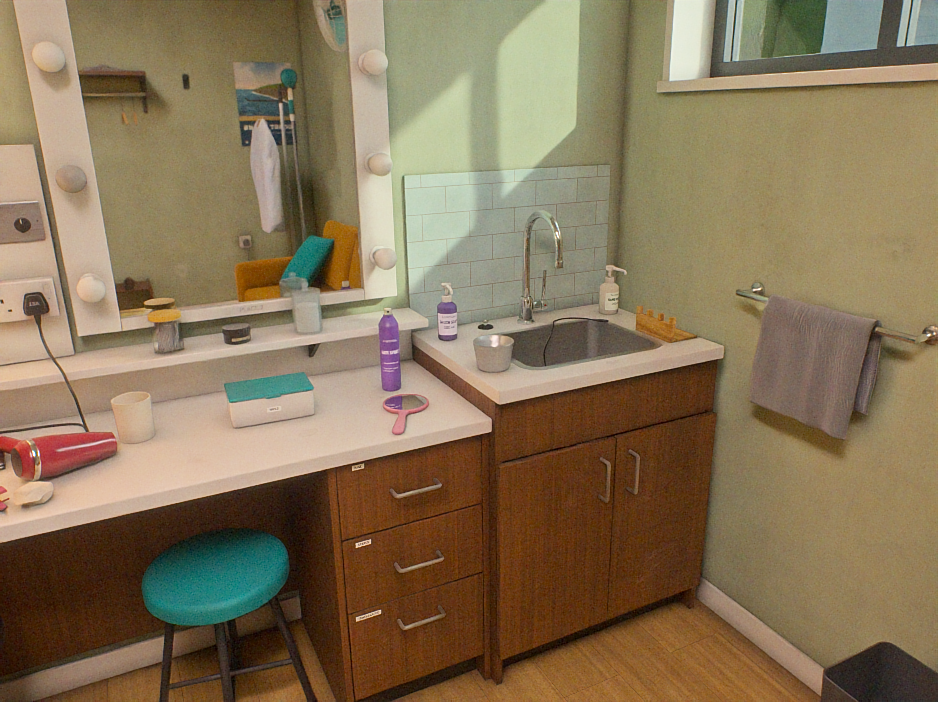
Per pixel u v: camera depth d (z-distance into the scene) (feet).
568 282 7.675
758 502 6.601
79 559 6.101
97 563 6.178
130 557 6.292
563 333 7.193
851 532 5.760
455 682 6.466
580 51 7.028
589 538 6.362
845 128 5.280
